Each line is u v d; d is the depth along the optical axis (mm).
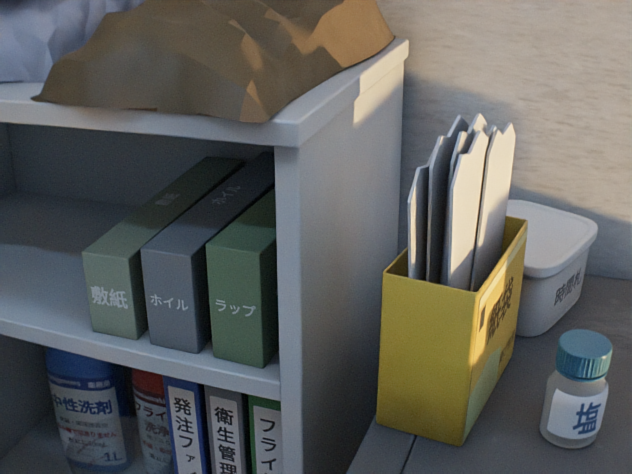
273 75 537
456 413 529
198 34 540
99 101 541
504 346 599
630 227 774
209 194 731
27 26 627
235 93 508
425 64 786
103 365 944
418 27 773
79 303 729
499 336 573
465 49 765
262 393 625
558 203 793
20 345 1051
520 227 596
